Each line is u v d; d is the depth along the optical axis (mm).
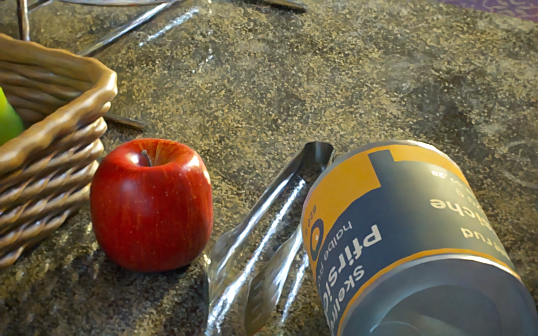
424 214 588
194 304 685
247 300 641
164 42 1013
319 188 653
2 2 1080
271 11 1082
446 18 1080
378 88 946
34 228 715
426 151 652
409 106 920
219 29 1041
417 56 1004
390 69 979
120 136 862
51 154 705
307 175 821
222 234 751
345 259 591
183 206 685
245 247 739
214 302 686
